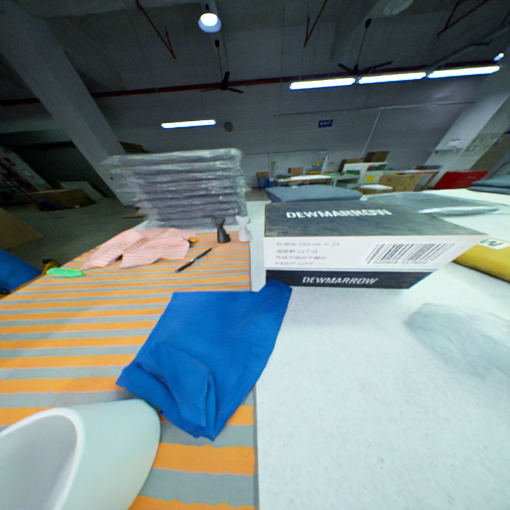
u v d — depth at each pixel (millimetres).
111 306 274
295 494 109
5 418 153
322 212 280
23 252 2193
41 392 170
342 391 156
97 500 83
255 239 486
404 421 136
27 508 100
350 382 162
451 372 164
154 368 171
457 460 117
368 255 210
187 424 134
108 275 359
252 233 530
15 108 4630
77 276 363
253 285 301
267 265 246
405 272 232
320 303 254
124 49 3857
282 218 265
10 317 266
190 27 3511
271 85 4368
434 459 118
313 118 4929
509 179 789
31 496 104
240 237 462
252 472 118
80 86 3048
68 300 294
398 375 165
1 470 94
